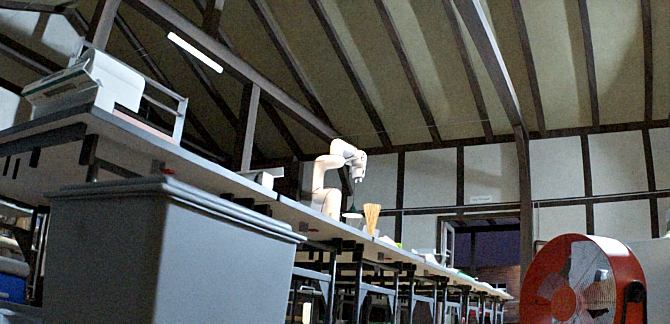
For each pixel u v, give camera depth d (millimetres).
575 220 7601
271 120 10039
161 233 727
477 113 8485
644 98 7125
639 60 6647
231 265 861
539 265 2340
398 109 8925
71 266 798
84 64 1068
